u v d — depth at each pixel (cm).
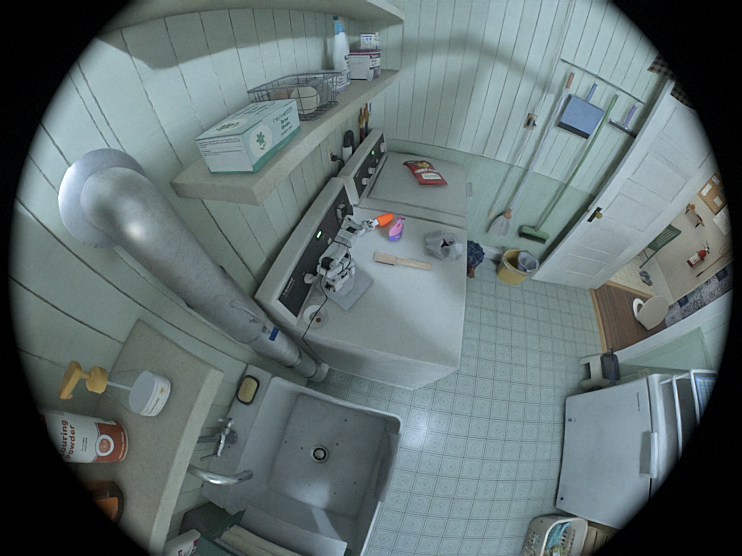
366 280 87.1
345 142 109.9
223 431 54.3
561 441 110.8
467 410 134.3
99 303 23.1
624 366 114.0
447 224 109.1
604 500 50.7
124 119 19.9
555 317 171.9
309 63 61.5
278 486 69.4
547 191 136.2
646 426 52.4
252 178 30.9
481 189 156.6
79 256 18.8
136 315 31.1
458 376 148.9
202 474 27.9
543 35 61.9
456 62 92.1
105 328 24.3
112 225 18.2
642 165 77.1
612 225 119.6
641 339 147.4
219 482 29.1
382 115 132.5
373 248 98.5
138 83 19.1
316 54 62.6
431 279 89.4
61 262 15.8
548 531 59.6
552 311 175.6
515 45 72.7
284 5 33.9
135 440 19.0
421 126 132.0
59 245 15.2
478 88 100.4
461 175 132.9
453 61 92.2
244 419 62.4
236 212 55.8
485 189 155.4
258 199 31.8
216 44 28.6
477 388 142.8
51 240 13.8
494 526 82.4
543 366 147.5
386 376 114.5
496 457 112.6
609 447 69.0
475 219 181.3
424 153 147.8
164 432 21.0
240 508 46.5
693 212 114.8
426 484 106.4
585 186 119.1
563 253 158.2
